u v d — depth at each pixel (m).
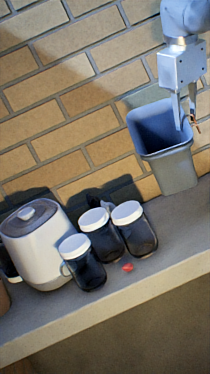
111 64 2.270
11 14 2.170
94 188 2.406
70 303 2.186
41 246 2.184
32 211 2.217
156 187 2.441
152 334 2.640
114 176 2.403
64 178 2.375
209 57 2.318
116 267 2.240
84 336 2.595
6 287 2.359
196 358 2.708
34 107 2.281
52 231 2.193
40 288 2.237
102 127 2.337
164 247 2.232
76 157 2.358
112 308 2.169
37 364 2.604
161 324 2.631
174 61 2.017
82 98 2.294
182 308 2.622
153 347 2.660
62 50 2.229
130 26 2.242
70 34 2.217
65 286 2.256
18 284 2.349
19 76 2.236
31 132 2.303
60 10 2.186
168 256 2.193
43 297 2.253
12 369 2.368
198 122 2.388
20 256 2.200
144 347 2.653
